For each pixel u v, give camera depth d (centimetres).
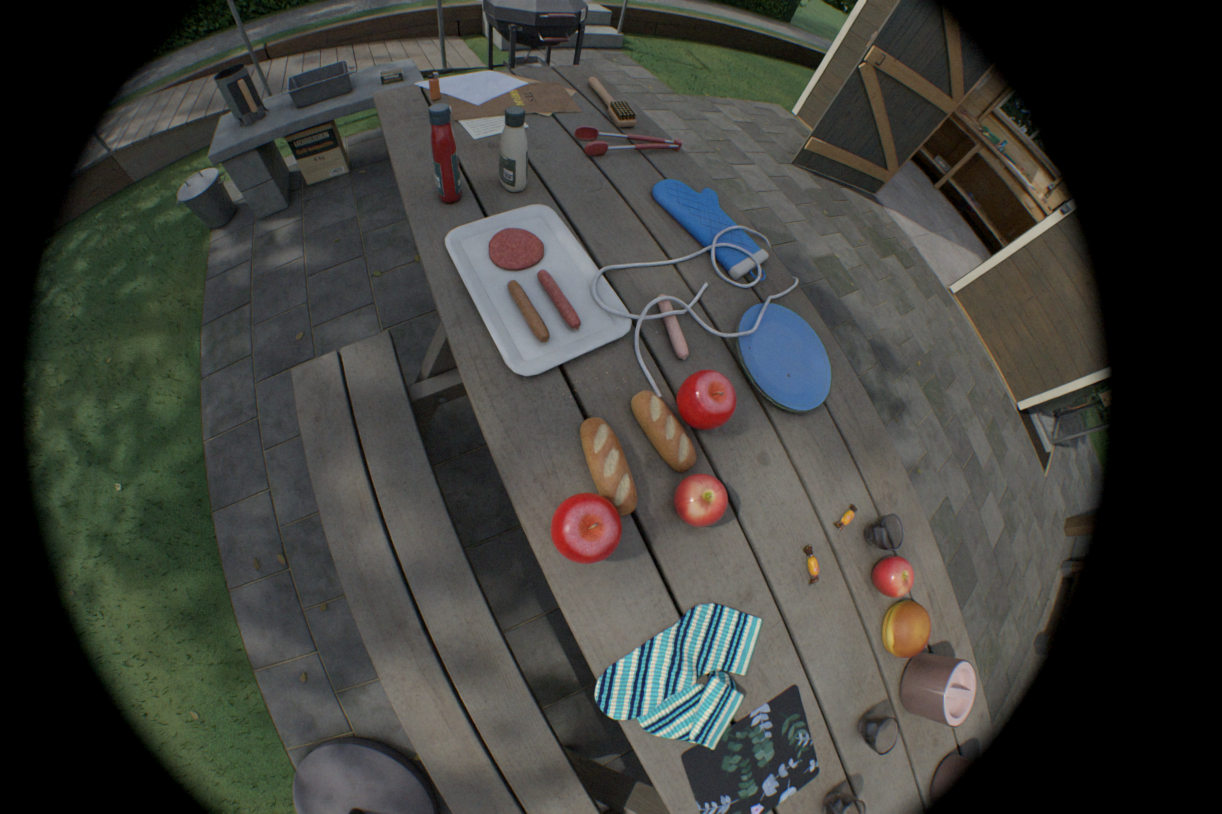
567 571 44.3
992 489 150.7
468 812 49.1
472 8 231.9
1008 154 228.1
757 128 245.5
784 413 57.0
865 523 51.8
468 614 65.6
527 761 55.4
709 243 66.3
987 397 179.4
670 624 43.2
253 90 99.4
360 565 65.6
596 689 38.9
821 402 55.9
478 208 64.2
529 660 99.9
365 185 160.9
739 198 195.9
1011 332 175.4
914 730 38.1
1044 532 146.9
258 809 62.4
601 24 266.5
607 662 40.5
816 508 52.0
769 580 47.1
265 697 79.8
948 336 192.2
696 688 39.7
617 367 55.5
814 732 38.1
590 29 256.4
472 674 61.2
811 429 56.8
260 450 109.5
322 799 65.4
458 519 113.1
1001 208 267.1
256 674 82.1
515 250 59.4
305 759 70.9
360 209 154.5
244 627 87.0
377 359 82.0
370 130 180.2
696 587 45.3
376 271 141.7
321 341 127.7
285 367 121.8
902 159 203.4
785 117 271.4
